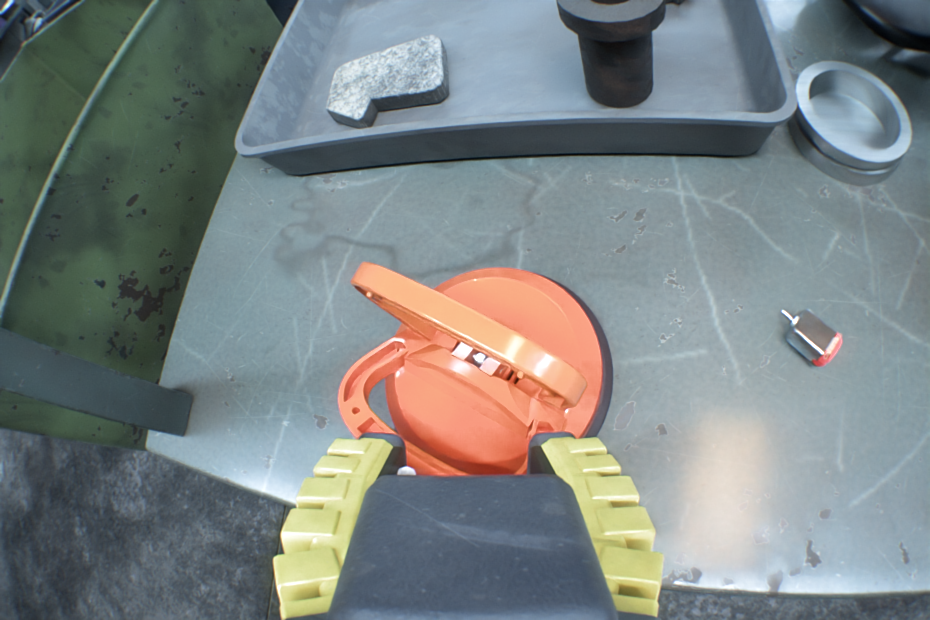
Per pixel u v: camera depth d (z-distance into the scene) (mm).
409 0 391
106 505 959
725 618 604
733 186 267
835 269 236
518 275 257
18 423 307
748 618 594
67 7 580
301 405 296
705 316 250
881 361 214
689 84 292
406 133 278
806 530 203
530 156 308
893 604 521
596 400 233
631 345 256
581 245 281
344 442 138
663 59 303
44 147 687
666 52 304
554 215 291
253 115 326
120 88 368
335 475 123
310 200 345
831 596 188
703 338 247
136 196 417
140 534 908
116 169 387
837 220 243
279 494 282
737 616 600
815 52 278
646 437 240
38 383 204
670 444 236
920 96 246
